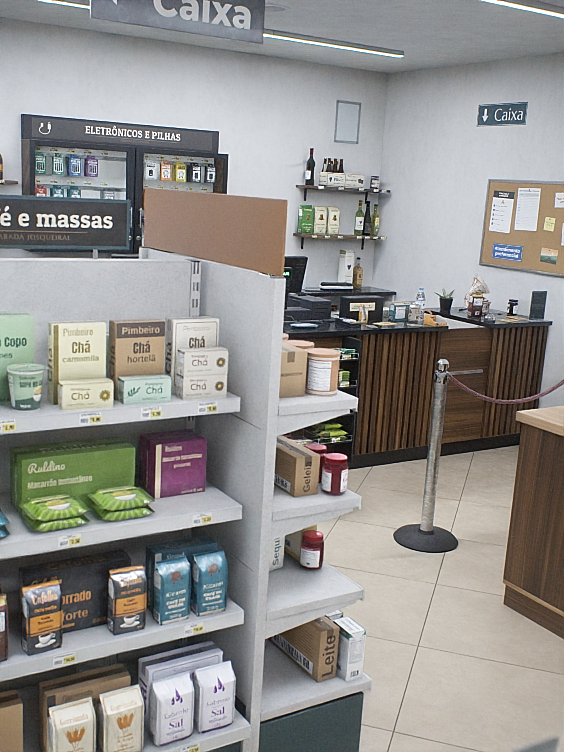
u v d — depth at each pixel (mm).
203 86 6728
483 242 6728
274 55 6907
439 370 4350
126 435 2596
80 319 2446
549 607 3648
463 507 5067
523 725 3006
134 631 2329
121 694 2304
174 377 2383
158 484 2450
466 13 4889
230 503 2454
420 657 3406
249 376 2440
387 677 3253
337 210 7494
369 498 5127
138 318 2535
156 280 2538
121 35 6321
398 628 3622
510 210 6471
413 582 4057
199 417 2728
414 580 4078
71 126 6224
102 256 6606
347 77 7371
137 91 6471
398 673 3284
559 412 3726
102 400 2218
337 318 5498
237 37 3469
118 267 2470
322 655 2702
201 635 2823
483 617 3759
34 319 2379
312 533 2765
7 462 2426
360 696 2743
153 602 2386
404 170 7478
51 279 2379
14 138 6094
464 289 6956
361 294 7473
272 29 5749
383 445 5673
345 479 2556
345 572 4121
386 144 7659
